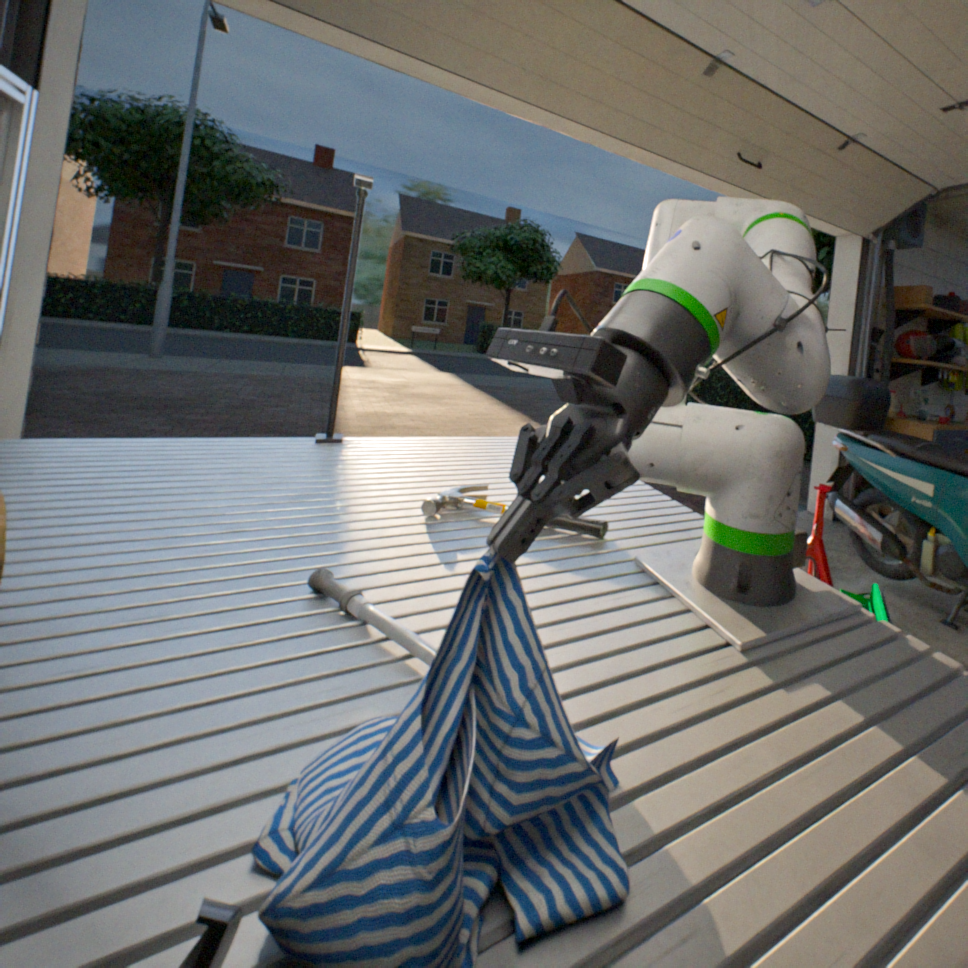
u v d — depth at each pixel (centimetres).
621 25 187.8
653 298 41.7
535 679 31.5
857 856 34.9
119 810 32.1
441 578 66.4
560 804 31.0
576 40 189.7
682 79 213.6
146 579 57.6
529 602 62.4
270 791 34.8
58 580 55.5
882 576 270.6
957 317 391.9
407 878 24.5
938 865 34.9
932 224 423.4
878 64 198.7
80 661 44.1
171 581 57.8
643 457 71.4
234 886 28.7
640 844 33.9
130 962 25.5
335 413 126.6
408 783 26.3
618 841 33.9
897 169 295.8
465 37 180.9
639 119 228.0
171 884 28.4
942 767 43.8
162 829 31.8
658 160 269.2
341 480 99.2
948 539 234.4
